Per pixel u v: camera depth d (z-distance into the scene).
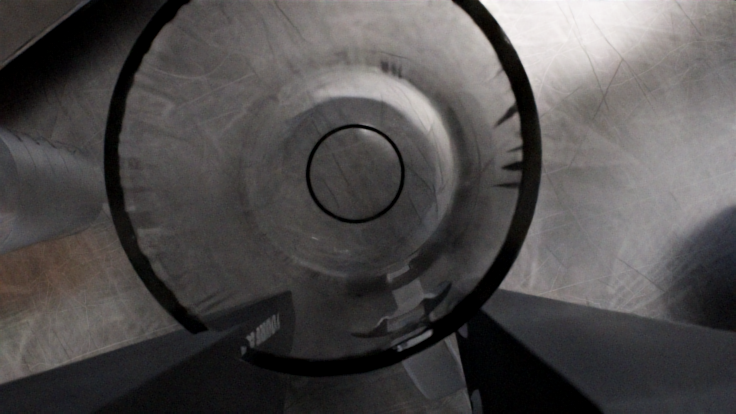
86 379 0.052
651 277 0.170
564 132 0.170
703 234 0.168
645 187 0.169
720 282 0.168
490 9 0.169
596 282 0.171
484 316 0.075
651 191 0.169
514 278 0.173
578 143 0.170
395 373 0.176
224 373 0.073
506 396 0.063
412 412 0.176
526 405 0.052
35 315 0.183
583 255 0.171
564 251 0.171
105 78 0.178
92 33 0.177
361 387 0.177
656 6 0.166
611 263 0.170
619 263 0.170
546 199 0.171
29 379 0.053
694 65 0.166
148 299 0.180
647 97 0.167
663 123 0.168
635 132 0.168
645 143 0.168
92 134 0.179
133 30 0.177
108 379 0.052
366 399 0.177
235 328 0.082
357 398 0.177
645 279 0.170
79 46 0.178
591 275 0.171
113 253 0.180
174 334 0.080
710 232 0.168
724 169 0.167
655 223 0.169
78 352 0.183
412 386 0.176
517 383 0.056
